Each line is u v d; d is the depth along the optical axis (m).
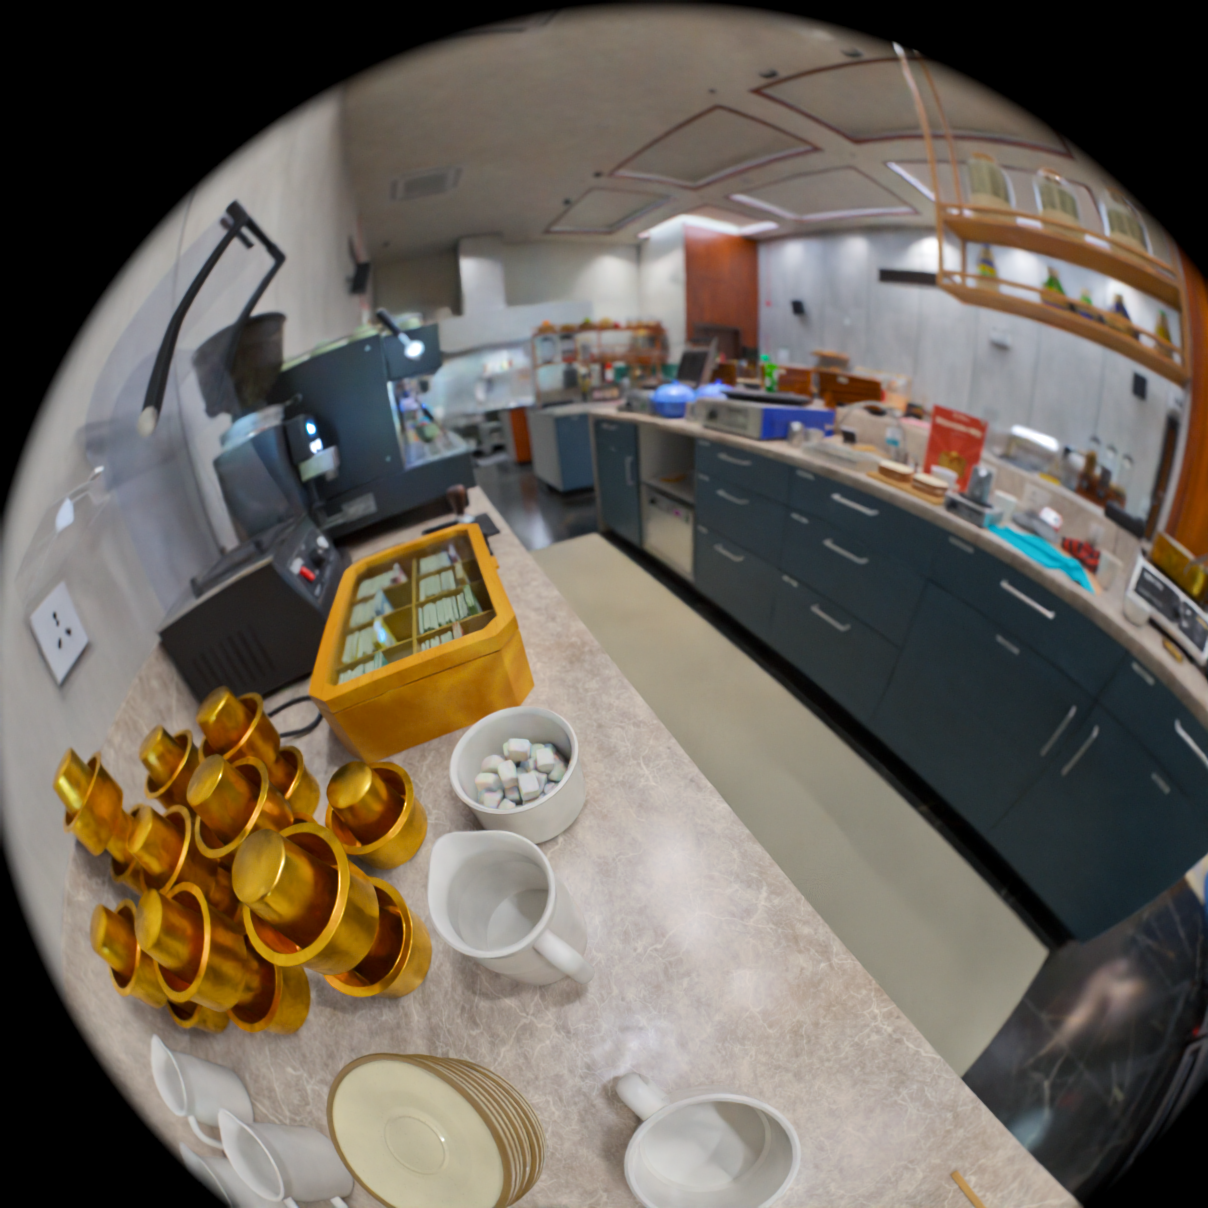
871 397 1.426
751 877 0.285
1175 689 0.426
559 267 5.073
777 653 1.977
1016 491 1.107
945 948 0.930
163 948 0.076
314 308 1.020
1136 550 0.674
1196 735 0.373
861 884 1.144
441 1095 0.114
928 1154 0.101
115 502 0.159
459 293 4.486
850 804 1.371
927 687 1.195
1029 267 1.726
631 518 2.660
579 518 3.463
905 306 3.667
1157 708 0.488
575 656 0.480
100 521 0.133
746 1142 0.138
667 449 2.353
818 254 4.143
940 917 1.011
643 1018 0.211
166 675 0.288
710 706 1.755
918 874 1.138
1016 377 2.961
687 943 0.250
